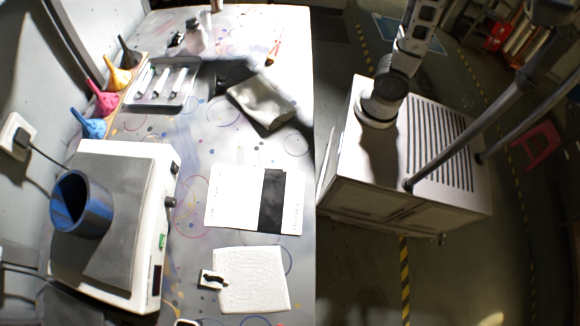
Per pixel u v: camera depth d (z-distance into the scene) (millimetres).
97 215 279
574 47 1988
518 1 1858
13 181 278
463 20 2440
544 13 174
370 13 2537
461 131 937
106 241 299
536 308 965
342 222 1325
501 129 1842
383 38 2267
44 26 312
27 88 308
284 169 499
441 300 1096
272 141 531
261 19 771
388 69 698
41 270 303
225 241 419
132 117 533
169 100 563
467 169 839
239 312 356
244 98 568
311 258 417
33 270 294
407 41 583
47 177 400
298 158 516
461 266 1203
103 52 591
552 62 224
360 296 1119
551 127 1349
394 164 824
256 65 646
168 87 584
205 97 578
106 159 369
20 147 283
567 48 185
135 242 309
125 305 265
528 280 1106
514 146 1757
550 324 846
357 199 931
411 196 791
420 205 831
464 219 844
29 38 275
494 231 1325
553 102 455
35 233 332
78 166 354
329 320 1047
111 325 264
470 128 464
